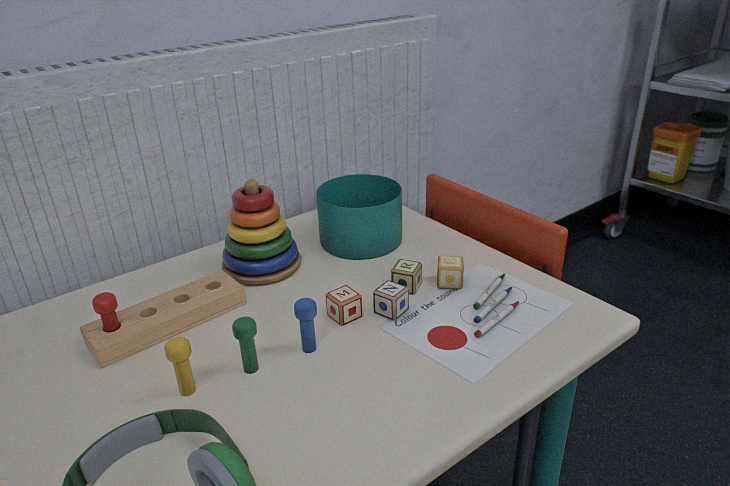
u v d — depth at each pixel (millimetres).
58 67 780
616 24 1638
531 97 1523
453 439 548
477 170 1497
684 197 1687
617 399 1272
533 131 1583
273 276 797
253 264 788
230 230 792
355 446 545
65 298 789
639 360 1382
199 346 687
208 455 462
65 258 856
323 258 862
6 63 792
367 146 1133
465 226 939
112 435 532
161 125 866
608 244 1883
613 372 1348
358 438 554
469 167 1473
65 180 816
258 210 776
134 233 907
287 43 948
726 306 1561
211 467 452
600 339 672
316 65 997
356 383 621
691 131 1679
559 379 623
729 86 1524
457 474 1112
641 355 1397
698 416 1220
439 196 969
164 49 877
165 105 859
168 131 876
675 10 1805
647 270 1735
